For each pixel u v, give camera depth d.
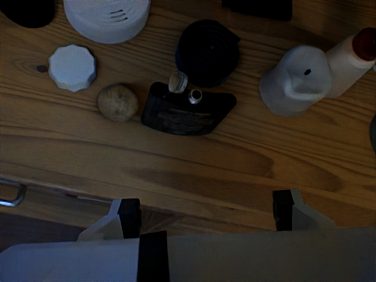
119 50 0.539
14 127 0.484
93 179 0.487
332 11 0.632
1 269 0.186
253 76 0.571
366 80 0.611
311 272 0.167
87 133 0.500
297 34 0.607
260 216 0.518
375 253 0.172
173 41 0.560
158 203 0.496
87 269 0.180
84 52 0.509
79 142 0.495
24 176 0.471
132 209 0.233
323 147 0.565
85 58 0.508
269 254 0.178
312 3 0.628
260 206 0.522
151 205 0.494
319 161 0.557
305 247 0.179
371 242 0.178
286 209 0.224
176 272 0.174
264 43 0.590
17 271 0.184
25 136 0.484
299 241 0.183
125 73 0.532
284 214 0.225
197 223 0.913
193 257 0.181
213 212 0.507
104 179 0.490
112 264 0.182
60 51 0.503
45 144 0.486
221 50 0.534
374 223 0.550
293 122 0.565
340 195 0.550
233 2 0.583
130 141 0.509
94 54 0.530
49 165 0.481
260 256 0.177
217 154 0.529
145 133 0.516
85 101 0.511
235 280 0.167
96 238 0.210
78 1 0.503
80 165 0.488
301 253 0.177
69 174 0.483
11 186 1.219
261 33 0.594
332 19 0.628
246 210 0.517
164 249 0.181
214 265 0.175
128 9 0.517
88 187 0.483
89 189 0.483
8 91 0.494
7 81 0.497
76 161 0.488
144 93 0.530
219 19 0.585
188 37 0.529
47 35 0.523
